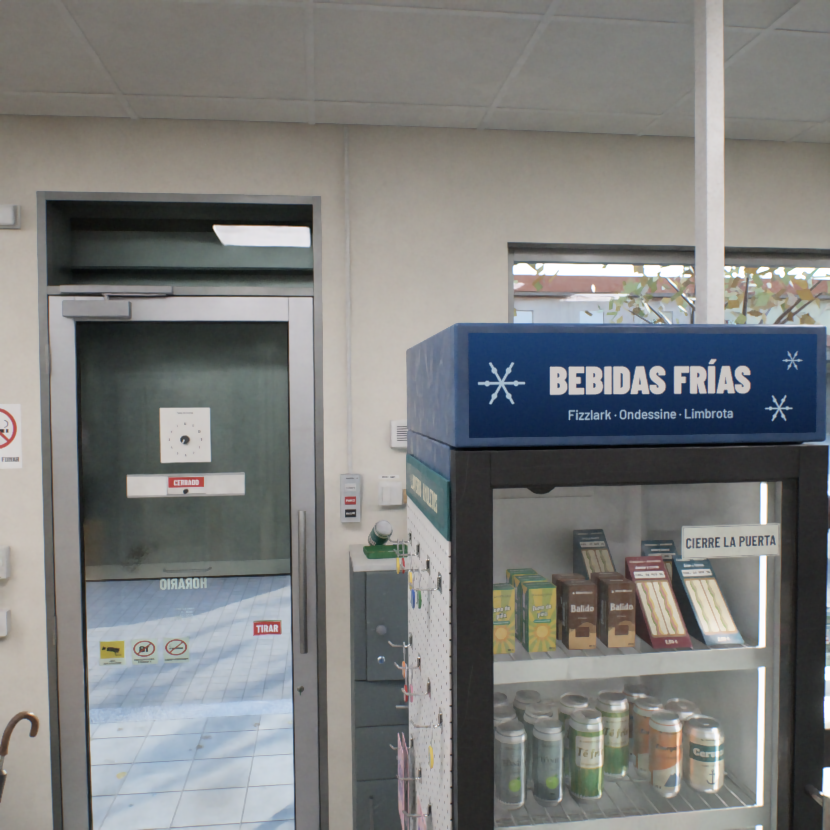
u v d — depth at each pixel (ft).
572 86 7.433
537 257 9.108
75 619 8.262
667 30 6.276
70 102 7.697
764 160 9.080
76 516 8.233
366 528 8.620
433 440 4.146
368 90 7.499
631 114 8.170
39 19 5.981
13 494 8.143
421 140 8.571
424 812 4.525
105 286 8.105
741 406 3.597
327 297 8.493
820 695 3.679
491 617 3.479
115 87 7.326
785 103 7.874
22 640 8.196
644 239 8.924
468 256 8.674
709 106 5.013
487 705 3.475
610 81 7.315
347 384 8.463
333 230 8.480
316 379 8.504
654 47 6.589
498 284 8.726
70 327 8.170
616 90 7.535
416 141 8.564
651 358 3.535
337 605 8.605
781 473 3.621
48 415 8.165
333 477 8.558
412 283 8.605
